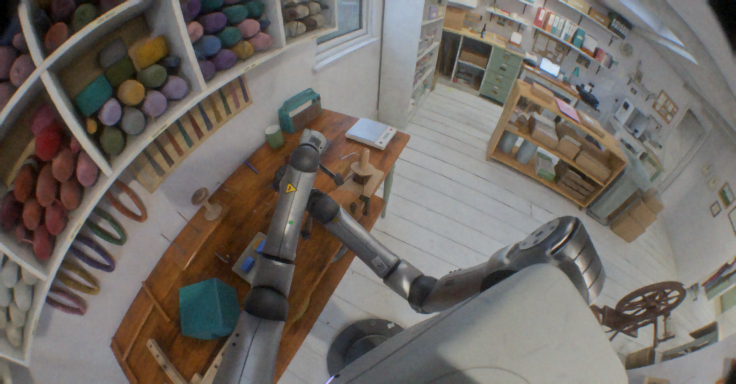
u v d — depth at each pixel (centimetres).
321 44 117.1
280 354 98.6
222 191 89.6
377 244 54.1
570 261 15.4
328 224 55.6
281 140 103.4
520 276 12.1
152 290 61.7
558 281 11.1
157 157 57.6
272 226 43.6
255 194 88.7
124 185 46.0
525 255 19.3
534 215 173.5
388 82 198.1
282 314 38.1
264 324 33.0
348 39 136.6
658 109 123.8
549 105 137.9
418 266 149.1
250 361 23.4
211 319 48.2
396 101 211.1
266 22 52.6
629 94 157.9
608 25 110.7
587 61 181.0
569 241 16.4
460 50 261.4
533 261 17.5
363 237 54.0
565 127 152.1
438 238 161.1
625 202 146.6
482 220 170.1
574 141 143.1
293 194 45.1
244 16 44.4
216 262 71.2
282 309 38.4
